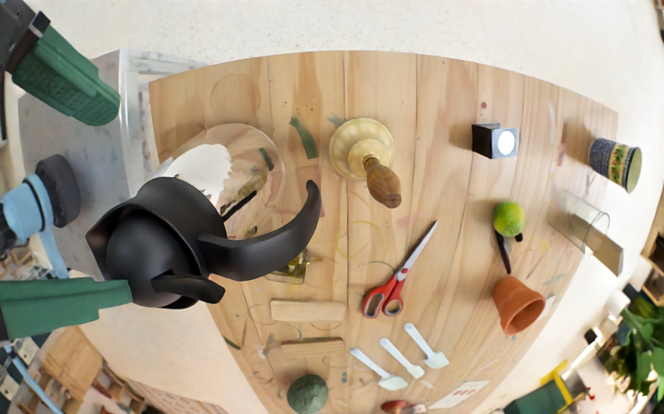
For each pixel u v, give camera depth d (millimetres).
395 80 273
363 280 394
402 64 264
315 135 300
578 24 697
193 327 1557
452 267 391
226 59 882
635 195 1194
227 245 130
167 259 119
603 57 751
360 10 814
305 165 315
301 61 262
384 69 267
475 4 767
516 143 257
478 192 335
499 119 289
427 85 274
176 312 1493
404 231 358
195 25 799
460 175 324
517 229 301
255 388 566
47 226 262
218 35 832
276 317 416
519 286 365
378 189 172
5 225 150
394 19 829
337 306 406
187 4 747
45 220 251
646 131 911
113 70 254
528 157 311
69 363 1388
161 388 2219
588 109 269
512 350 553
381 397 601
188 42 830
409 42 871
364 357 479
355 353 473
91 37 710
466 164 317
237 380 1895
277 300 401
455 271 395
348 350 478
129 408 2097
